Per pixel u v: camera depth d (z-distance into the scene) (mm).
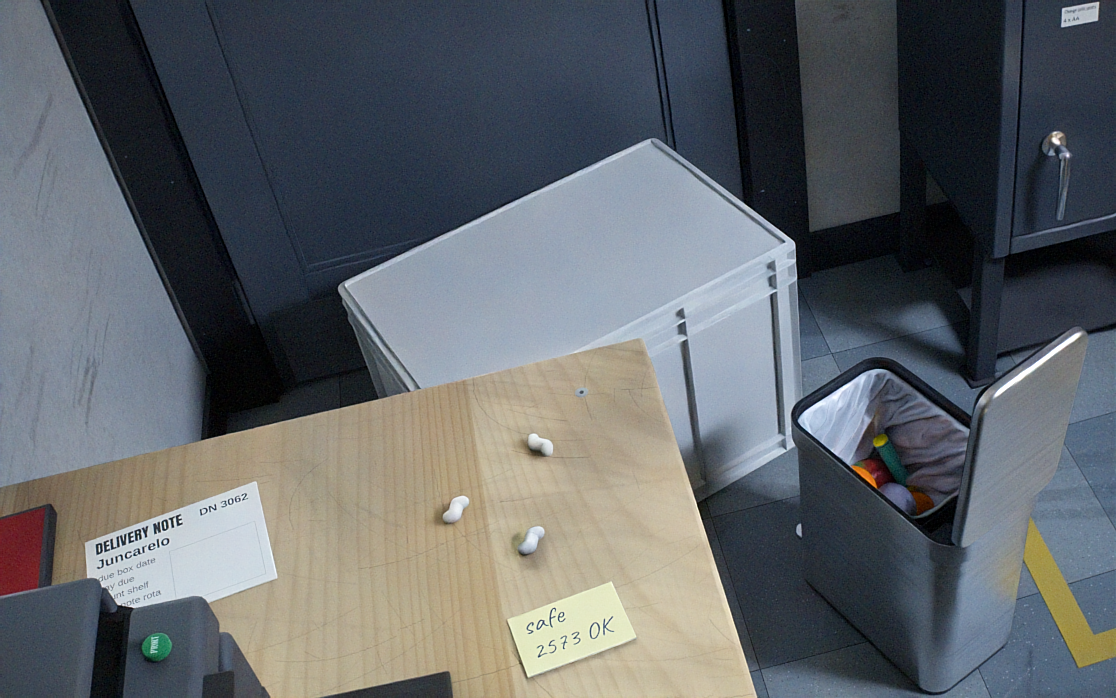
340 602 869
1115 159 1830
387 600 863
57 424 1593
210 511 956
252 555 914
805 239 2366
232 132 2067
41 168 1727
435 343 1809
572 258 1901
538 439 943
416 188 2210
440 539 897
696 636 797
